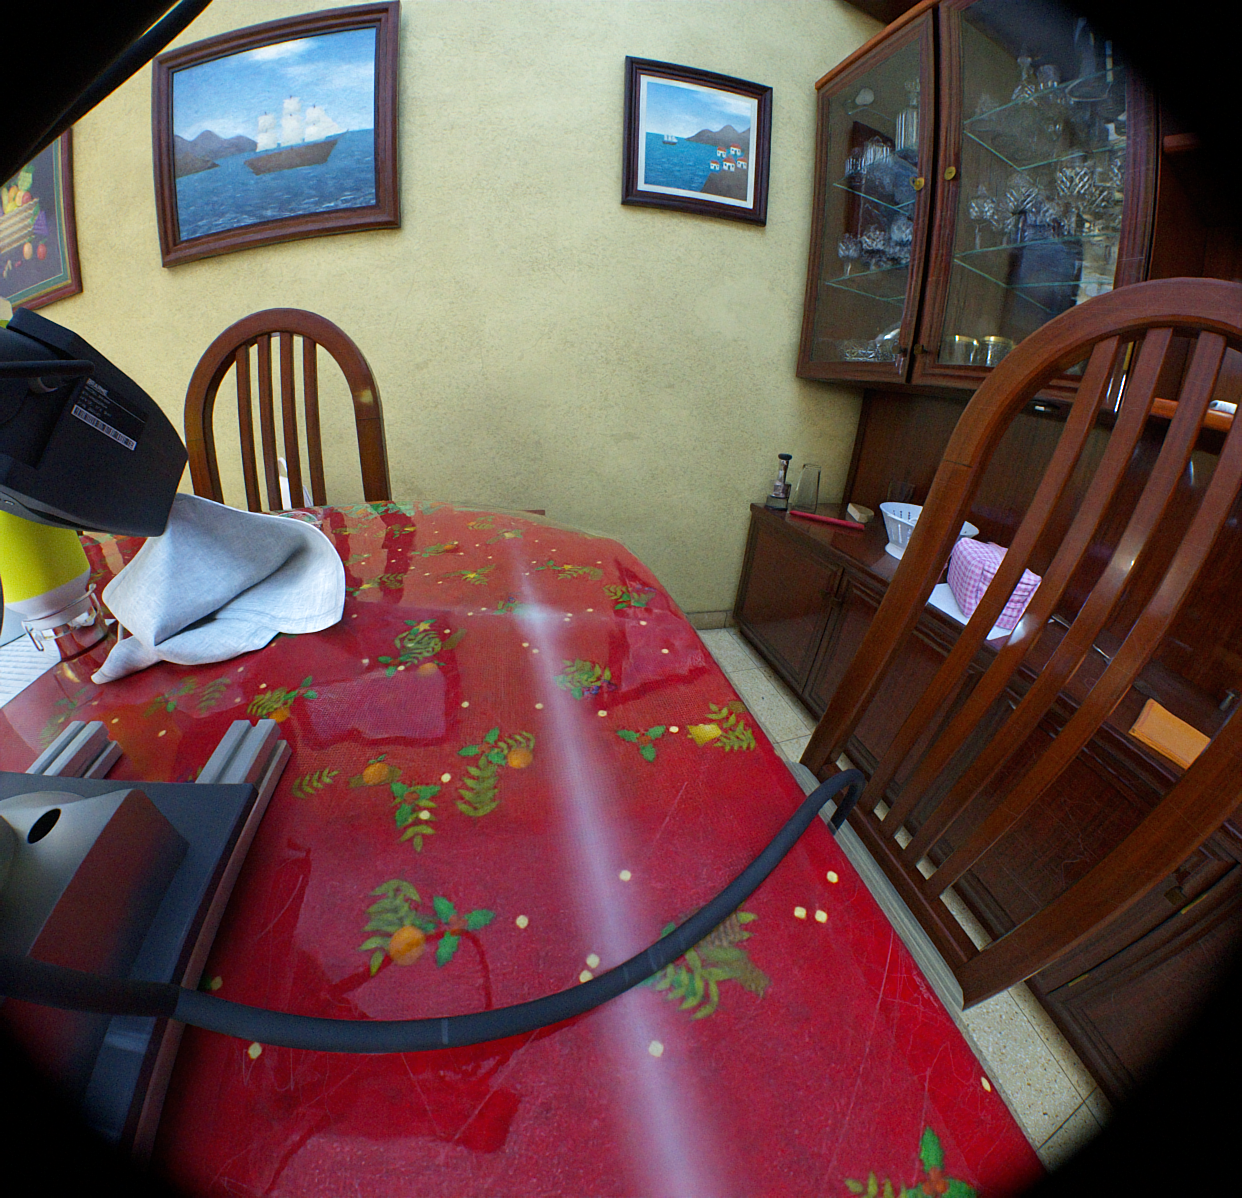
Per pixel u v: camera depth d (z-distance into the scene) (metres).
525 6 0.633
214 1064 0.051
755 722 0.172
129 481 0.158
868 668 0.399
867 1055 0.062
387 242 0.894
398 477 1.194
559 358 1.112
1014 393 0.255
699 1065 0.066
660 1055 0.069
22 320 0.091
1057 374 0.231
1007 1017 0.403
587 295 1.041
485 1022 0.065
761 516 1.298
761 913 0.100
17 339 0.089
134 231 0.700
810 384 1.237
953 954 0.246
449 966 0.086
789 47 0.729
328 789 0.133
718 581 1.537
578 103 0.789
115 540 0.370
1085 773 0.413
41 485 0.111
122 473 0.153
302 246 0.851
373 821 0.124
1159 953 0.238
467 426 1.161
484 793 0.139
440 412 1.130
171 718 0.150
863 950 0.086
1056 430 0.683
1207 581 0.406
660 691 0.192
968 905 0.604
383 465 0.552
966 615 0.662
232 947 0.078
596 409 1.194
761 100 0.801
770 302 1.103
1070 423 0.217
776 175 0.924
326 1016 0.069
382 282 0.940
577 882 0.110
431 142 0.789
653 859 0.118
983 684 0.271
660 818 0.132
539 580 0.290
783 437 1.312
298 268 0.876
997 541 0.873
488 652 0.217
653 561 1.457
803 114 0.834
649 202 0.921
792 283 1.081
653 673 0.204
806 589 1.127
